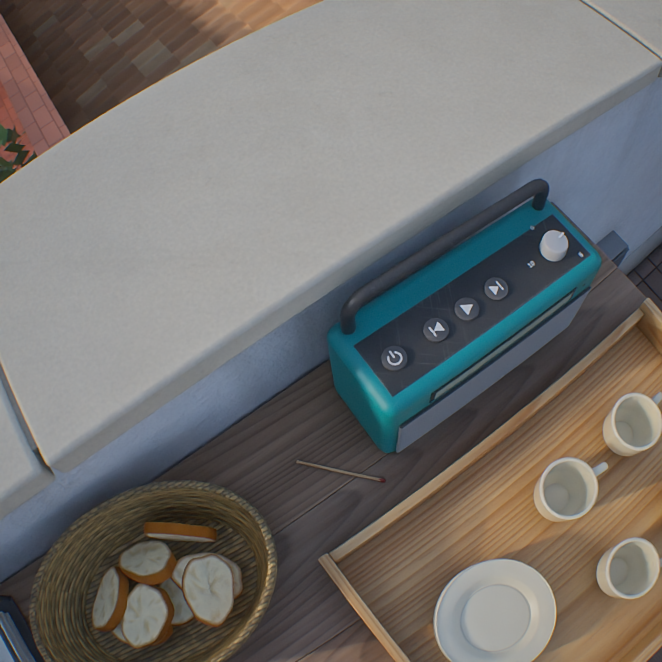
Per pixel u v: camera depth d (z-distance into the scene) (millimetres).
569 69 587
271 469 652
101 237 522
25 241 528
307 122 563
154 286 498
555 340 695
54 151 574
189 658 560
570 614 556
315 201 524
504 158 537
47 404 459
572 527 595
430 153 540
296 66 599
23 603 592
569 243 576
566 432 639
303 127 561
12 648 515
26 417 456
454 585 550
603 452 626
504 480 623
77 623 565
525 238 580
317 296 513
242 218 520
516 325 548
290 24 632
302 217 517
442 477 598
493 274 566
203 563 574
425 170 532
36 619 511
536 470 624
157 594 554
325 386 688
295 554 613
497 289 556
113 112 590
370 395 532
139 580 560
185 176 544
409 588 582
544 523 600
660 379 656
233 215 522
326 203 522
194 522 625
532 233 582
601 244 1152
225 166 546
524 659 513
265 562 577
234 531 618
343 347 546
